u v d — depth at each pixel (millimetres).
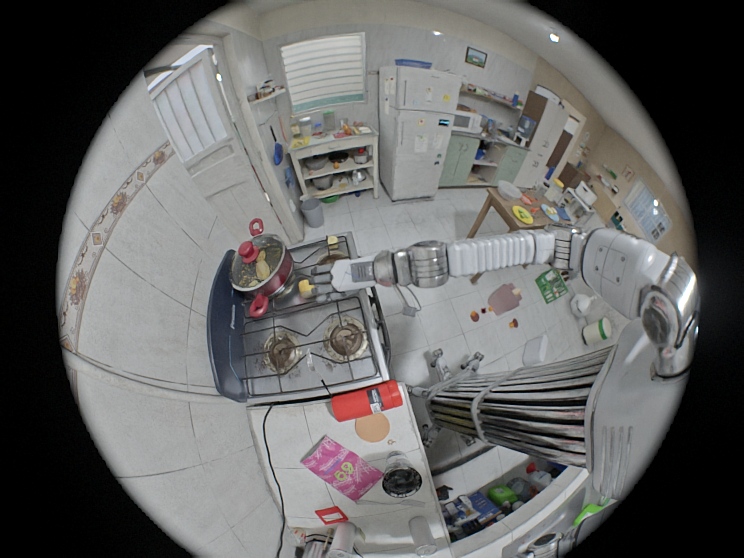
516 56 616
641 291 72
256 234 542
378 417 453
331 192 1971
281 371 464
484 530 248
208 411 288
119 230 108
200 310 381
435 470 963
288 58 1092
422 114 1164
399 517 292
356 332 480
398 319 1532
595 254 160
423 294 1629
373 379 452
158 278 237
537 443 256
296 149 1360
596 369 200
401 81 868
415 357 1394
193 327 338
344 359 485
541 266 1784
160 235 241
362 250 1841
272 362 470
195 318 354
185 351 287
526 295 1614
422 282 293
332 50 1173
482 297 1611
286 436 417
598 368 196
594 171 1964
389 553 197
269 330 517
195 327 346
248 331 513
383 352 534
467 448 1041
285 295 569
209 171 859
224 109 529
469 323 1505
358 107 1440
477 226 1393
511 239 273
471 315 1521
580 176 2148
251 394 417
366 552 201
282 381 452
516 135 1636
